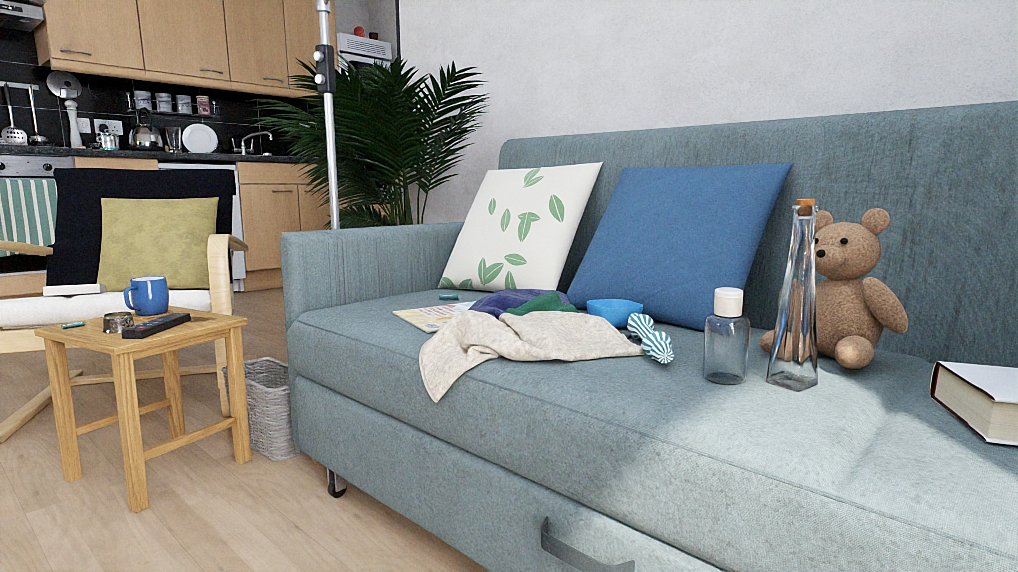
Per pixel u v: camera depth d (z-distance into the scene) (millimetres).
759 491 654
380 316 1311
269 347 2667
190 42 3769
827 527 608
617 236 1316
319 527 1277
